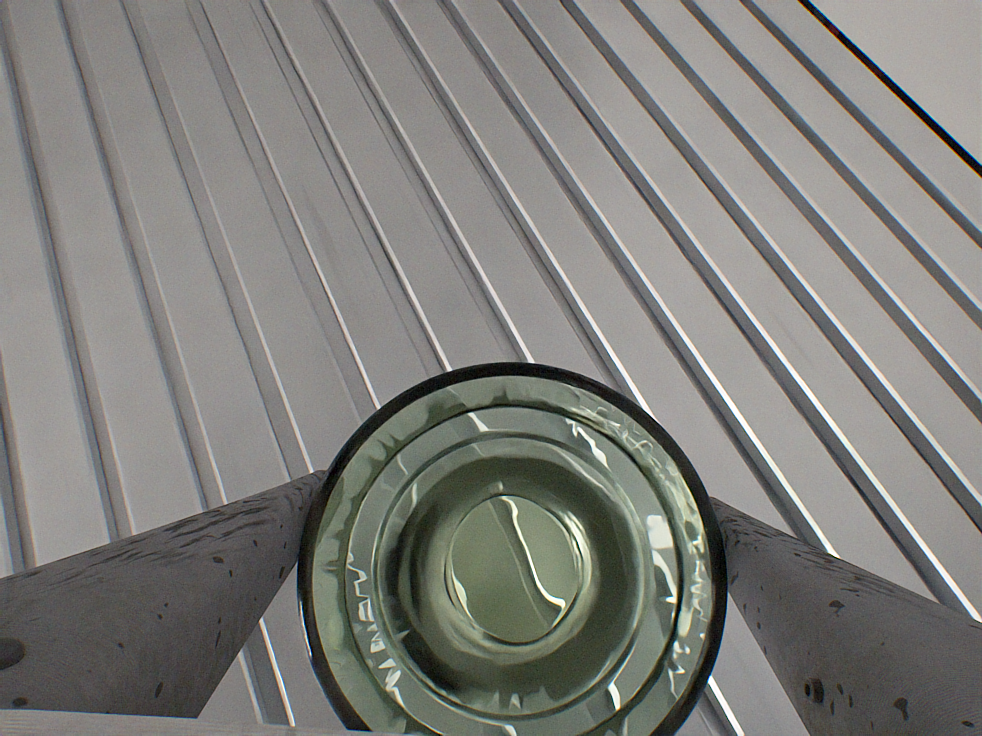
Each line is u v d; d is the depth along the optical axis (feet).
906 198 1.219
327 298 1.130
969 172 1.254
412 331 1.106
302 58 1.339
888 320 1.097
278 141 1.235
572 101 1.364
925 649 0.237
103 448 0.998
